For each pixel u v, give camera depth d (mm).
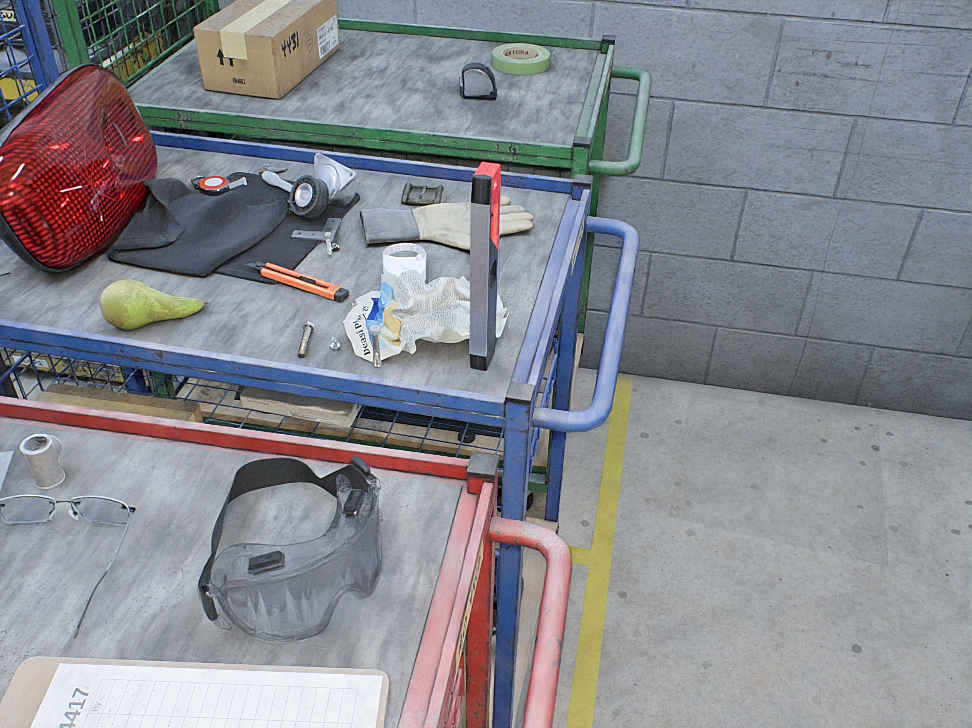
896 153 2051
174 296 1141
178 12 2112
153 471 937
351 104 1696
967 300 2237
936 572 2044
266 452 963
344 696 735
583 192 1395
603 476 2262
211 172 1468
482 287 997
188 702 729
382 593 821
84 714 719
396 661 766
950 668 1850
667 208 2245
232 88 1714
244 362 1050
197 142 1525
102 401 1448
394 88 1761
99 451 958
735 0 1921
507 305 1186
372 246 1296
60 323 1136
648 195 2234
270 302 1181
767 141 2093
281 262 1250
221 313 1160
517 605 1219
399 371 1073
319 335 1127
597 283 2419
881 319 2316
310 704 729
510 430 1024
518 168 2259
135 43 2099
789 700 1786
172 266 1224
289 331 1132
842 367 2428
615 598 1971
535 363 1058
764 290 2332
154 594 816
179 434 969
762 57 1981
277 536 871
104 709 723
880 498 2220
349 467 865
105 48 2026
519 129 1622
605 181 2234
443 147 1564
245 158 1510
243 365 1052
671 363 2531
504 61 1822
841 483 2258
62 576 830
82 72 1323
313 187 1319
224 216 1313
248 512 895
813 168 2110
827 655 1868
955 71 1921
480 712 1172
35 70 1488
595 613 1939
